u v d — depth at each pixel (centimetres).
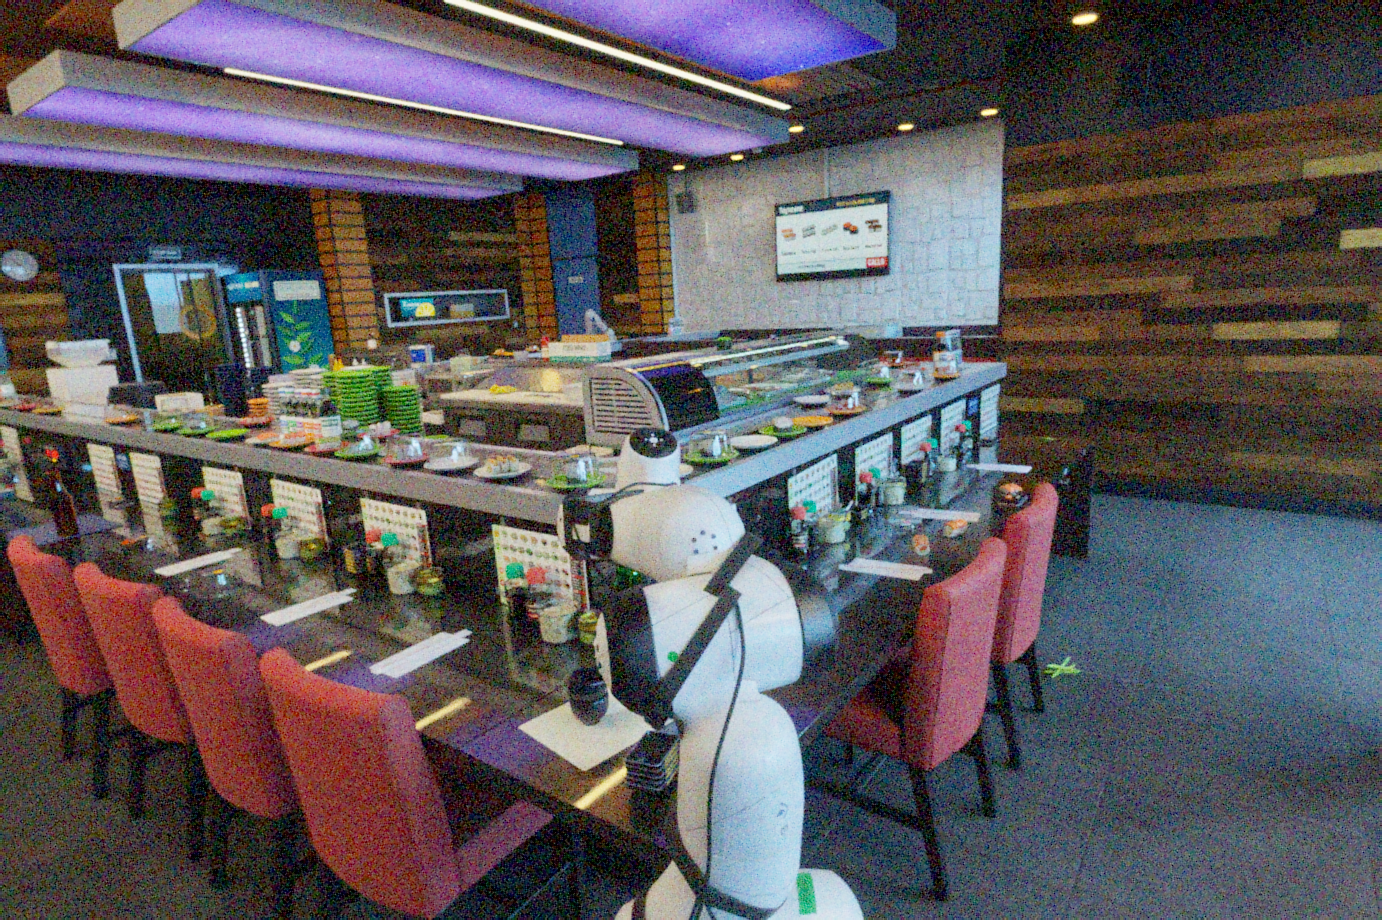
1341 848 201.7
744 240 924.3
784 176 874.4
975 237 767.4
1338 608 339.9
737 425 274.2
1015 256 536.1
